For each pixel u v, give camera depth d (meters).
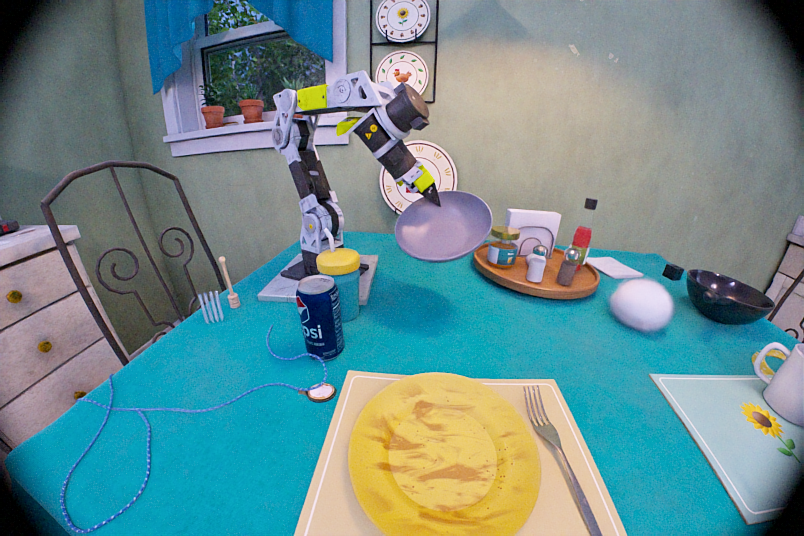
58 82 0.659
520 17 0.703
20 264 0.389
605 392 0.310
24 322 0.397
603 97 0.765
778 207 0.763
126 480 0.180
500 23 0.721
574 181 0.903
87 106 0.800
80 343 0.533
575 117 0.811
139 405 0.263
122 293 0.459
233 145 0.991
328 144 0.954
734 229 0.849
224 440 0.243
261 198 1.095
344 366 0.363
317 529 0.176
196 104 1.036
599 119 0.798
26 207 0.640
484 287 0.592
